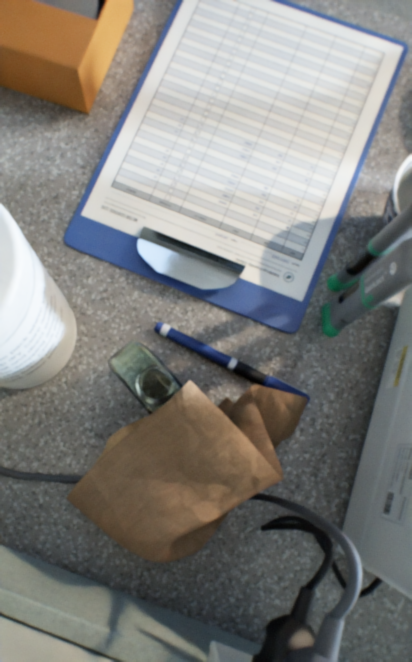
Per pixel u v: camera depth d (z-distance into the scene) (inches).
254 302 15.07
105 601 12.64
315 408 14.66
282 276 15.16
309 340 14.99
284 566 13.97
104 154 15.89
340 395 14.72
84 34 14.50
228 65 16.33
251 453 10.63
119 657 10.90
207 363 14.91
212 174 15.72
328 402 14.69
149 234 15.18
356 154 15.78
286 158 15.78
